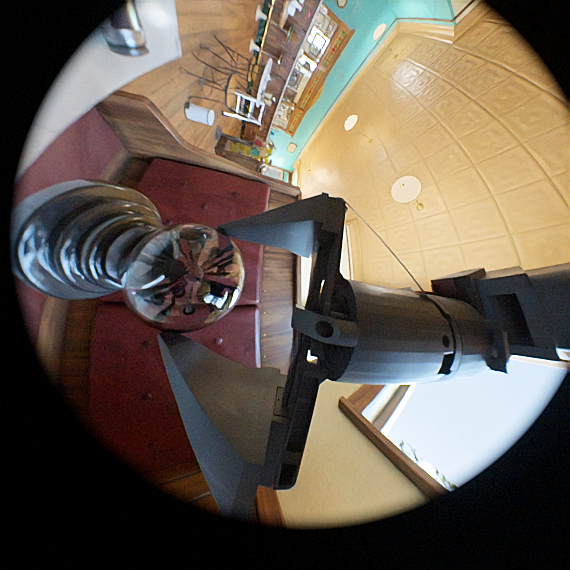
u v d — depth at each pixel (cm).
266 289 46.3
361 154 334.1
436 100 151.3
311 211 6.4
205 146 161.2
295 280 52.4
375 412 34.4
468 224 125.9
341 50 260.5
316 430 27.3
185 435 14.6
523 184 71.3
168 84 54.5
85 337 13.1
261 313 42.6
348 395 42.0
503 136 82.3
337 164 435.9
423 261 178.1
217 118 165.2
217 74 106.8
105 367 12.1
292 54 185.6
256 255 42.4
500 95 73.2
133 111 16.9
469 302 6.1
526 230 70.0
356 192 341.4
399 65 206.4
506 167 84.5
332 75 351.1
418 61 163.6
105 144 17.0
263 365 36.5
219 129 183.8
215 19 53.7
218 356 5.3
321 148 565.5
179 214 31.9
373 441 21.0
